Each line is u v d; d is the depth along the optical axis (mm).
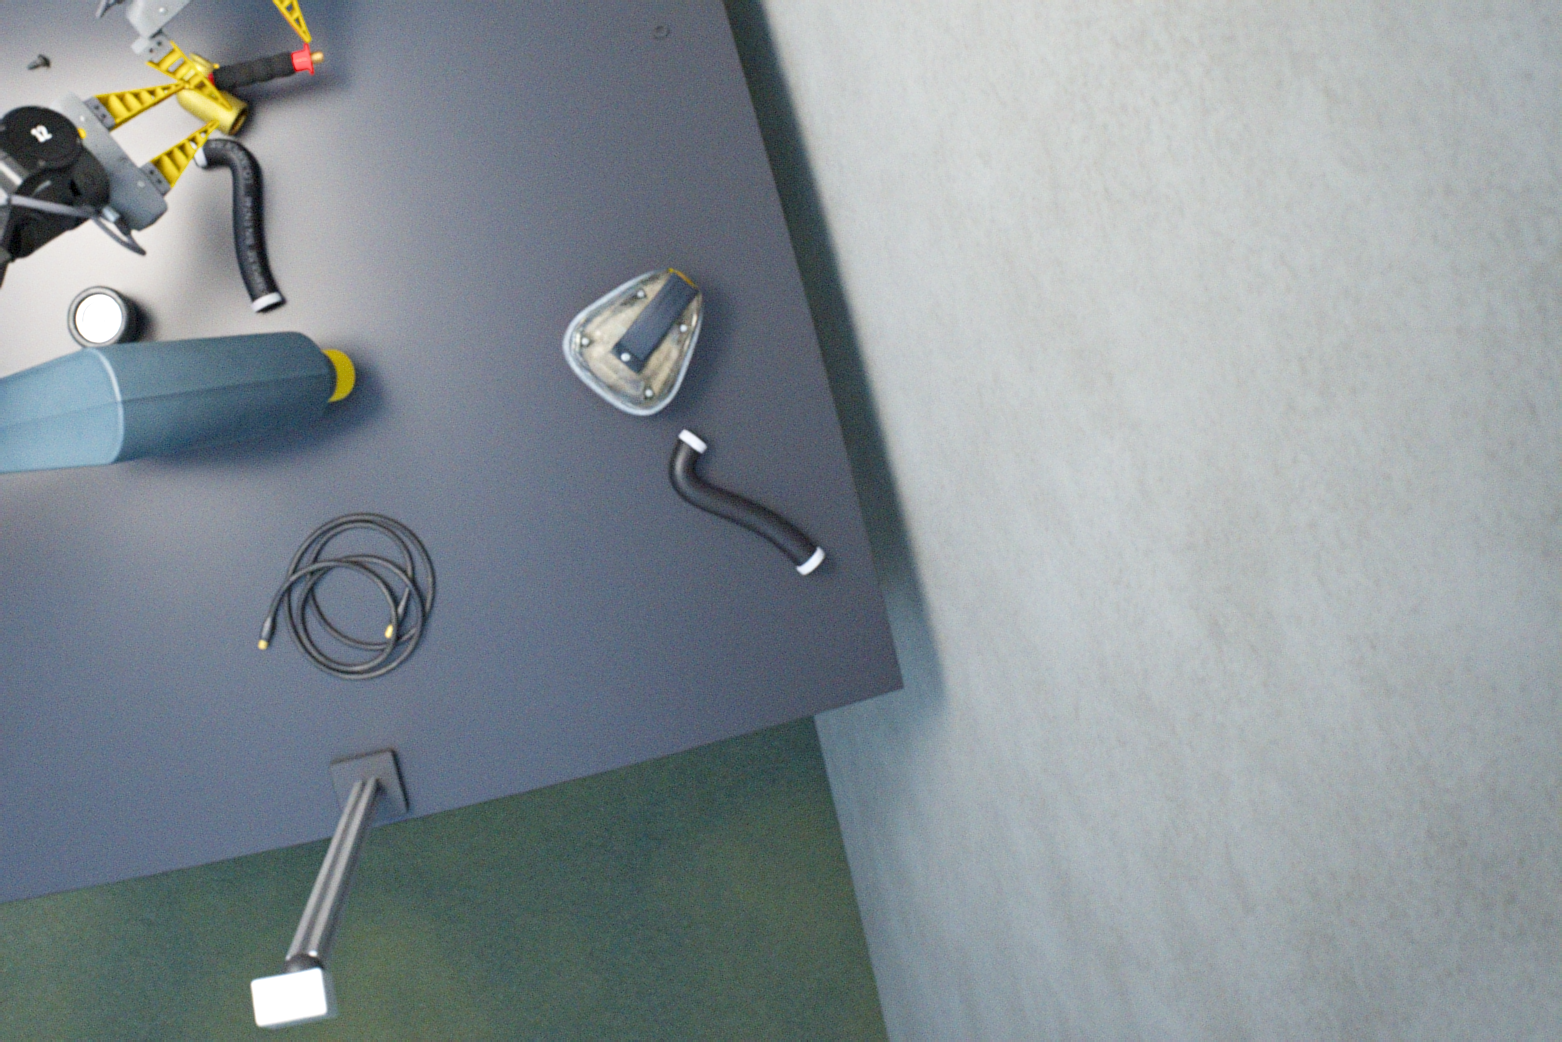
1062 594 877
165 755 1133
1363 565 518
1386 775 524
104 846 1124
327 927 782
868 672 1139
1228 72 542
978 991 1316
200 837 1126
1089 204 710
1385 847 532
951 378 1012
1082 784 907
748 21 1359
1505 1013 457
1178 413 661
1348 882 567
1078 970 985
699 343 1167
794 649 1141
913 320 1073
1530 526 410
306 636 1137
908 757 1421
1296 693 591
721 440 1159
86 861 1123
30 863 1123
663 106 1187
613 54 1191
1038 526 897
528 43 1192
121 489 1155
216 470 1157
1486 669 446
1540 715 418
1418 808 503
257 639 1143
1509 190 390
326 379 1039
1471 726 460
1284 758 613
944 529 1117
